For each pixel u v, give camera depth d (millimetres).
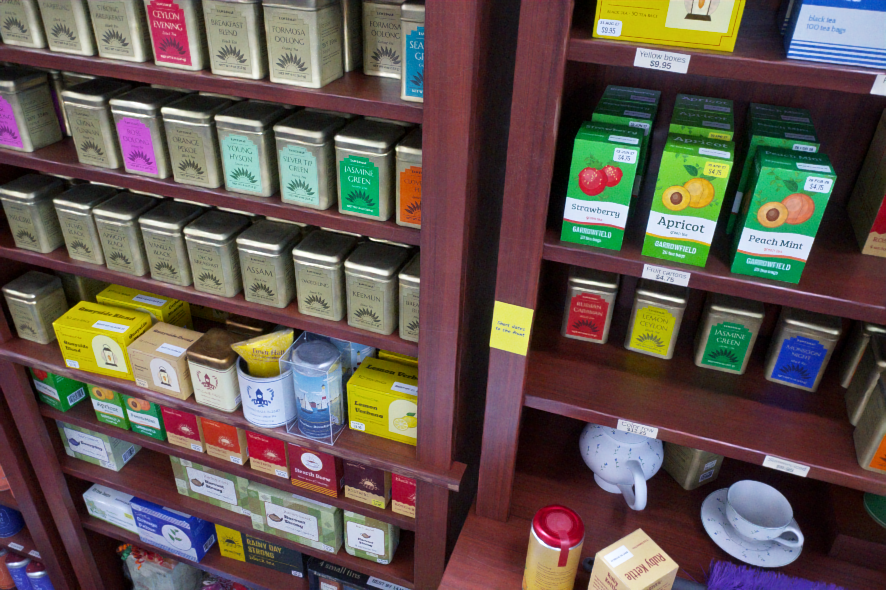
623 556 850
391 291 948
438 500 1075
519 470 1143
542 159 742
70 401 1360
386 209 884
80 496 1574
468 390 1039
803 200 709
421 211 825
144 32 889
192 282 1079
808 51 641
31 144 1039
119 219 1041
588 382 963
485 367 1133
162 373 1125
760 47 685
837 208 925
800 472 855
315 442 1074
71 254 1127
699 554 1017
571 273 1006
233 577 1444
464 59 716
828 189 697
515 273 825
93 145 989
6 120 1021
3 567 1807
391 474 1175
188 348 1086
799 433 892
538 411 1266
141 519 1457
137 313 1184
